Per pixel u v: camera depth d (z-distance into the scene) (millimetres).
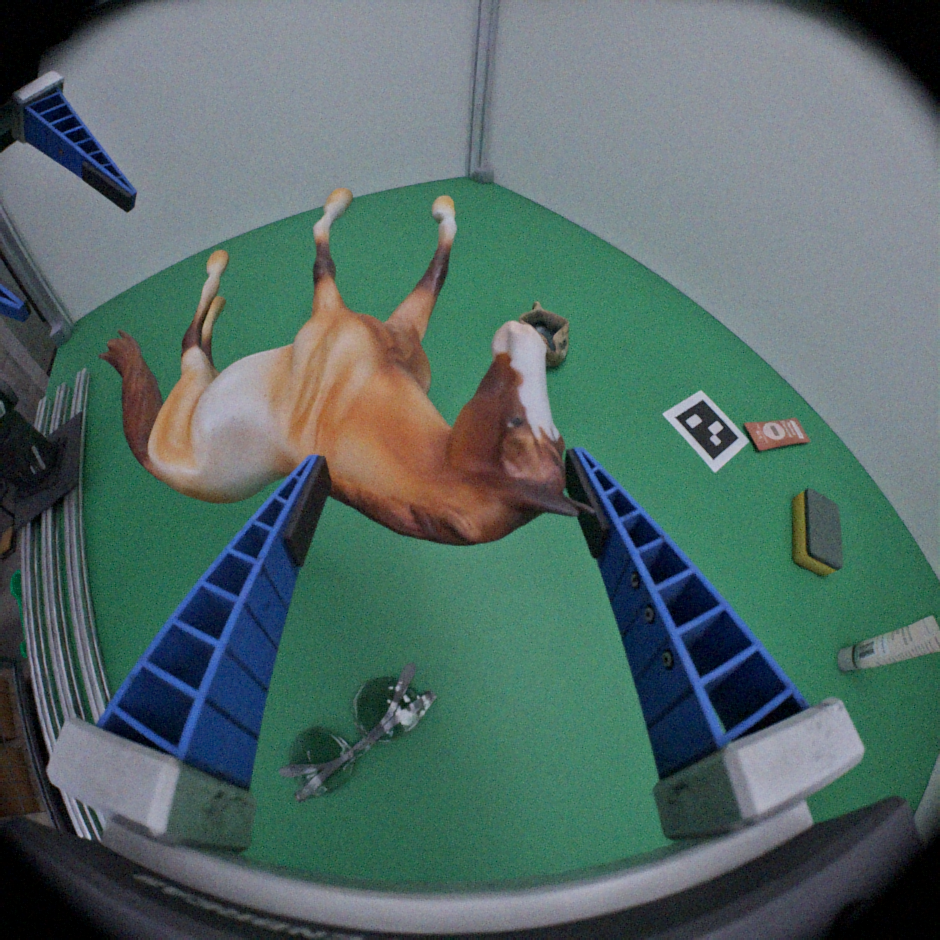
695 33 270
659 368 480
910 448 333
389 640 290
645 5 281
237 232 655
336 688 265
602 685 277
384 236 636
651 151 482
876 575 325
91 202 386
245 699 52
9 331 944
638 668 62
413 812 217
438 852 199
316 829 200
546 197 742
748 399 467
